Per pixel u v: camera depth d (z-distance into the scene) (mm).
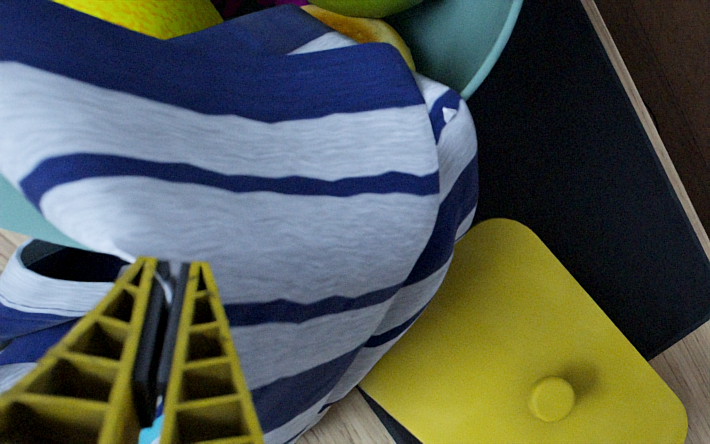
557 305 344
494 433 333
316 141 197
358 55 212
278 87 198
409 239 213
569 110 391
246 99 189
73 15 165
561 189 392
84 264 284
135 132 156
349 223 191
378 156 206
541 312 340
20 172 144
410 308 272
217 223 156
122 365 120
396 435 358
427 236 222
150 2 216
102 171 144
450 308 319
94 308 125
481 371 328
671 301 430
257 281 163
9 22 154
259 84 194
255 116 188
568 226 395
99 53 163
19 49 152
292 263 173
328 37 239
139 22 212
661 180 421
